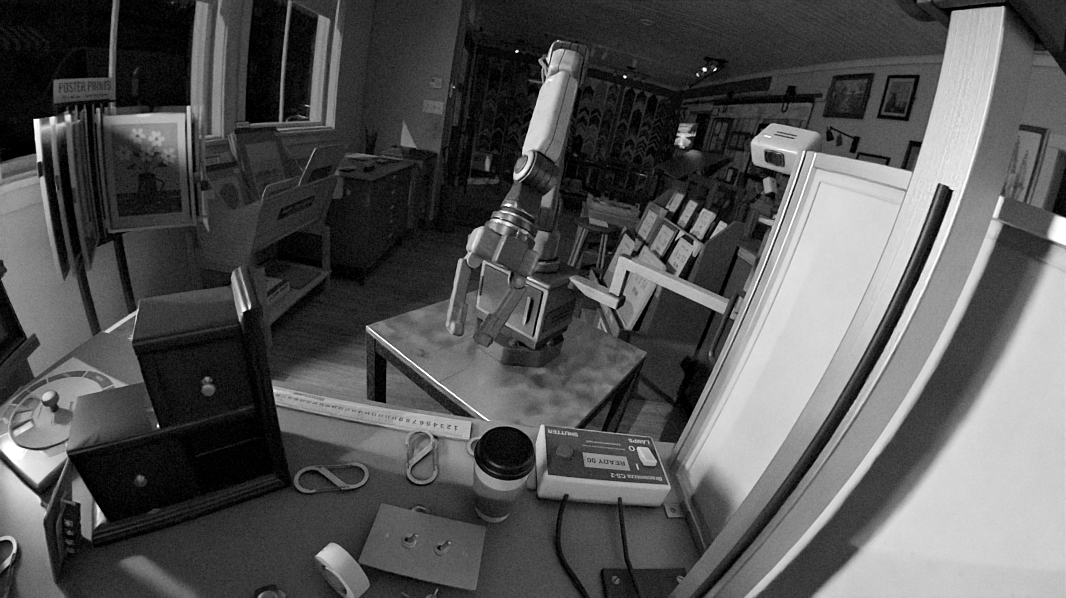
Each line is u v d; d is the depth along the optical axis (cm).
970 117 11.8
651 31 434.2
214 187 143.0
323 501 38.8
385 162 285.3
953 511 15.7
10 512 20.5
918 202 15.1
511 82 749.9
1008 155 11.5
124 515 26.8
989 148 11.4
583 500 45.5
